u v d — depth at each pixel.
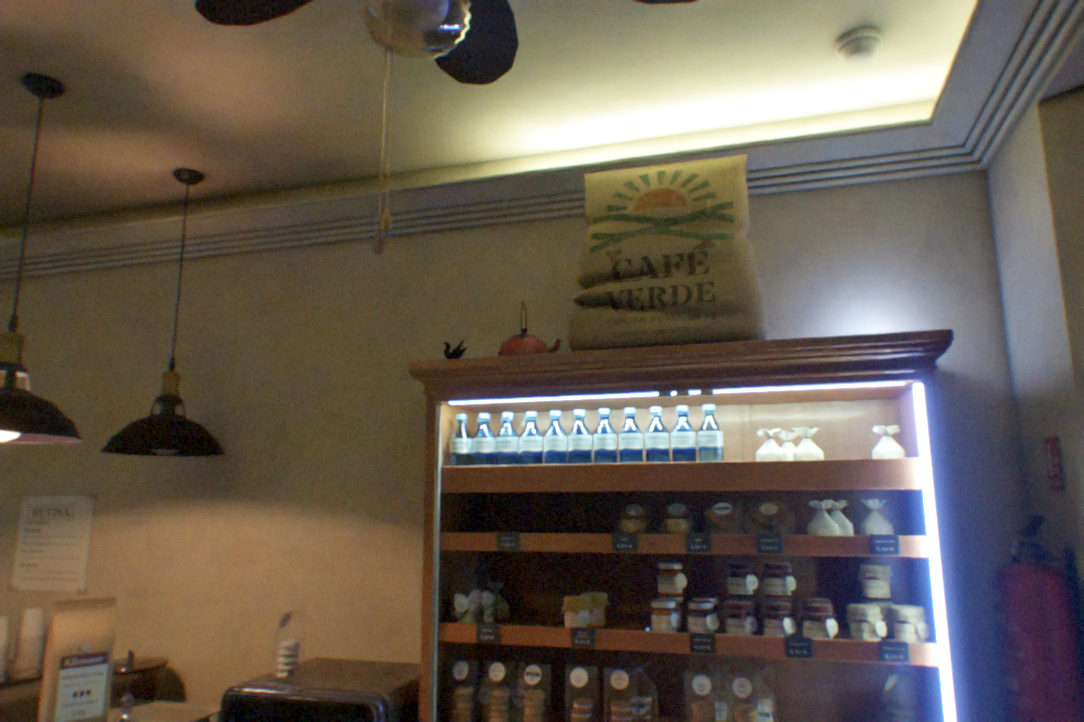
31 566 2.827
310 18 1.822
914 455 1.891
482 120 2.309
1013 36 1.615
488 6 1.353
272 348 2.699
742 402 2.136
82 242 2.890
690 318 1.923
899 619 1.748
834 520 1.904
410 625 2.373
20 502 2.899
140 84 2.105
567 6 1.782
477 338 2.481
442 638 1.992
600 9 1.793
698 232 2.002
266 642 2.503
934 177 2.167
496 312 2.478
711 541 1.845
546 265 2.457
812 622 1.788
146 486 2.747
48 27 1.852
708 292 1.918
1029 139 1.790
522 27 1.860
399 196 2.491
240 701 1.985
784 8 1.792
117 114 2.265
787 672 2.033
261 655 2.500
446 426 2.156
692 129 2.370
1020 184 1.868
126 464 2.790
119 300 2.936
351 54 1.968
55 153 2.514
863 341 1.774
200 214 2.682
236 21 1.384
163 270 2.901
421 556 2.403
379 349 2.576
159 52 1.956
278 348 2.692
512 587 2.284
